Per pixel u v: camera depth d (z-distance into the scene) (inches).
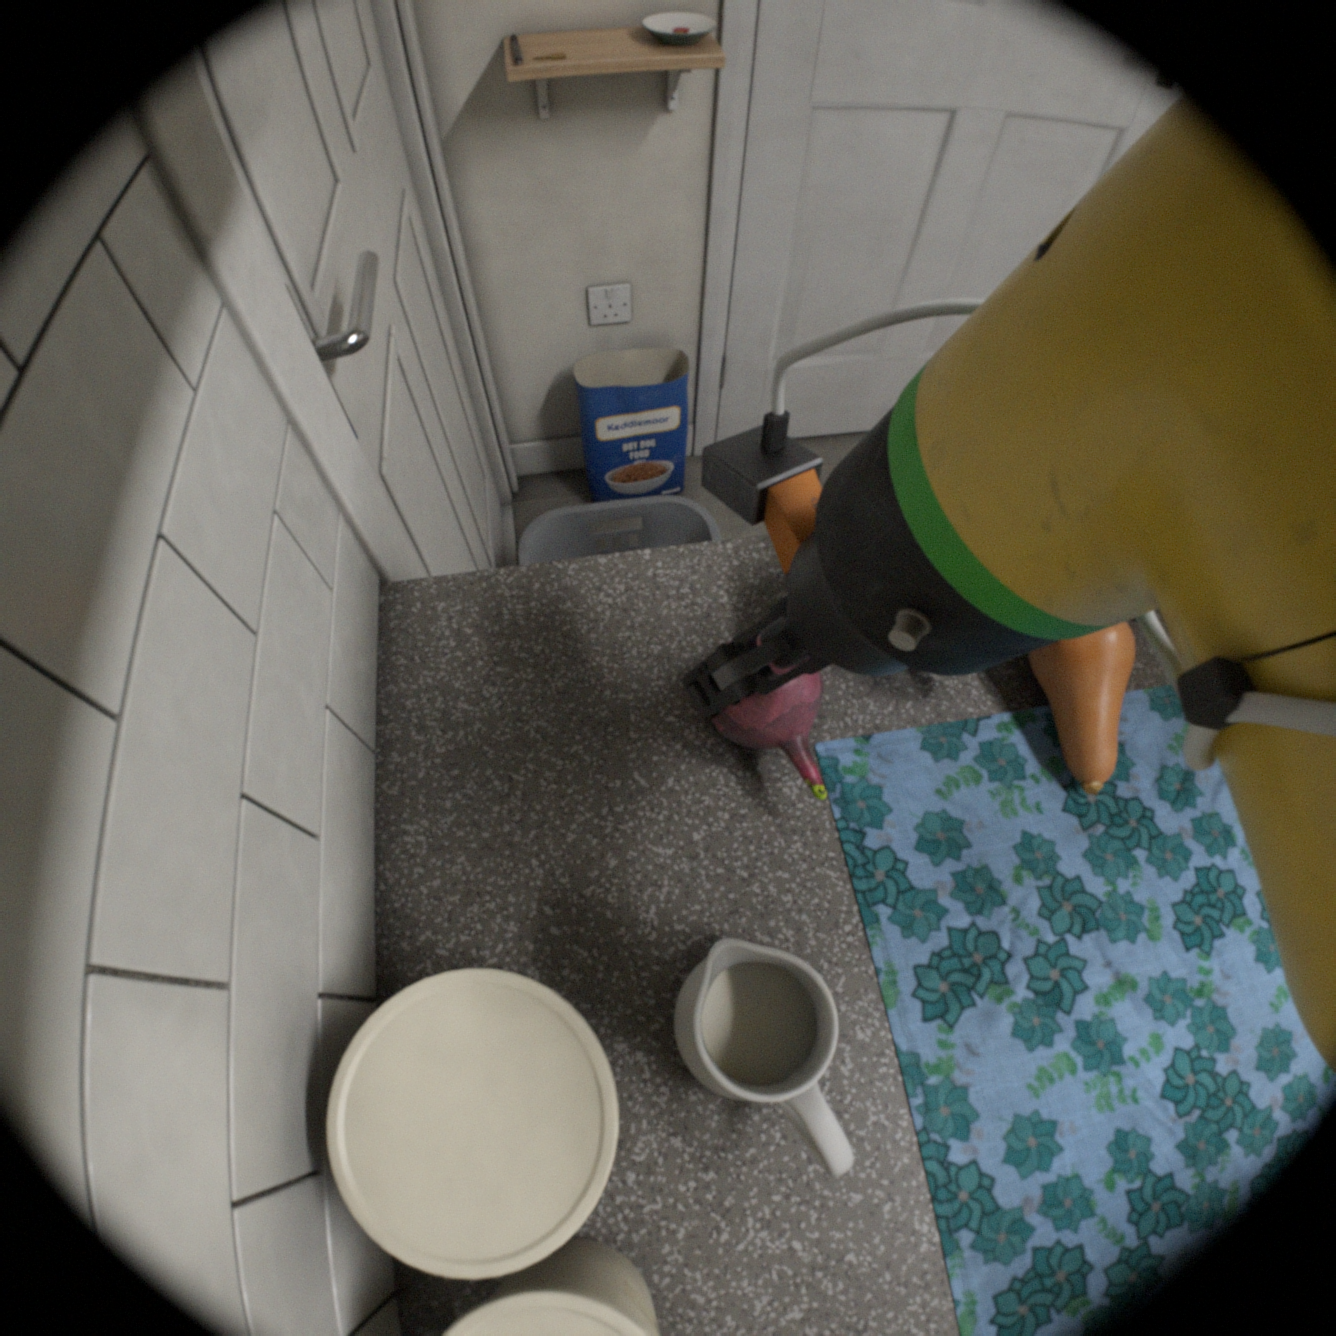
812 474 12.49
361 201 27.15
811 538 11.38
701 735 17.70
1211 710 4.85
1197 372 4.55
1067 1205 12.87
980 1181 13.18
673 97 39.94
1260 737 4.88
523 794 16.94
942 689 18.37
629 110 40.80
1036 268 5.90
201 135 10.12
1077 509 6.08
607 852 16.33
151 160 8.99
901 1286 12.33
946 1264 12.47
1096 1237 12.51
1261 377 4.16
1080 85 41.05
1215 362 4.41
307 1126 10.55
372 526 18.71
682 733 17.71
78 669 7.24
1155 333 4.75
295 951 11.45
